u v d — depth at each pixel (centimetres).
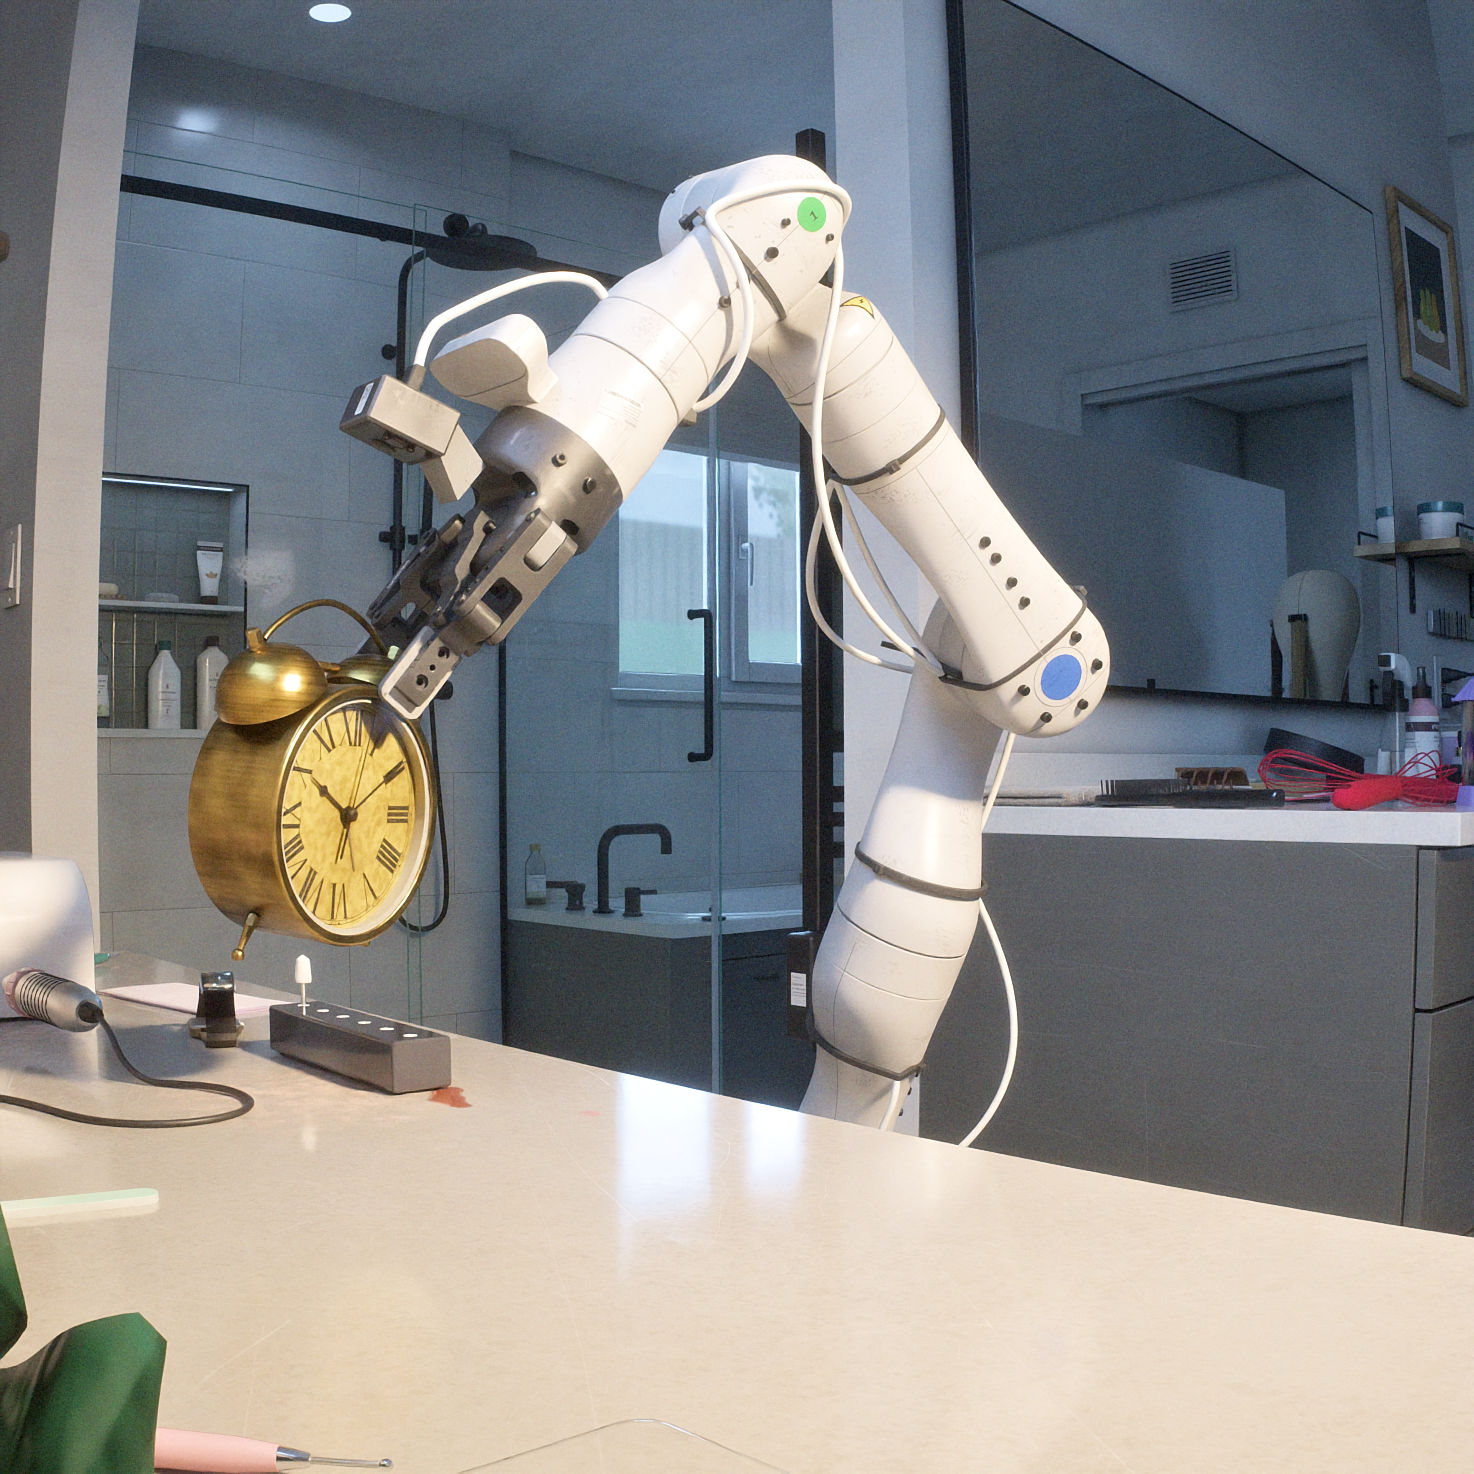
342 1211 52.7
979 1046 175.5
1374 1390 34.8
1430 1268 43.6
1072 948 166.0
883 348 83.9
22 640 214.1
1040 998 169.2
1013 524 90.2
